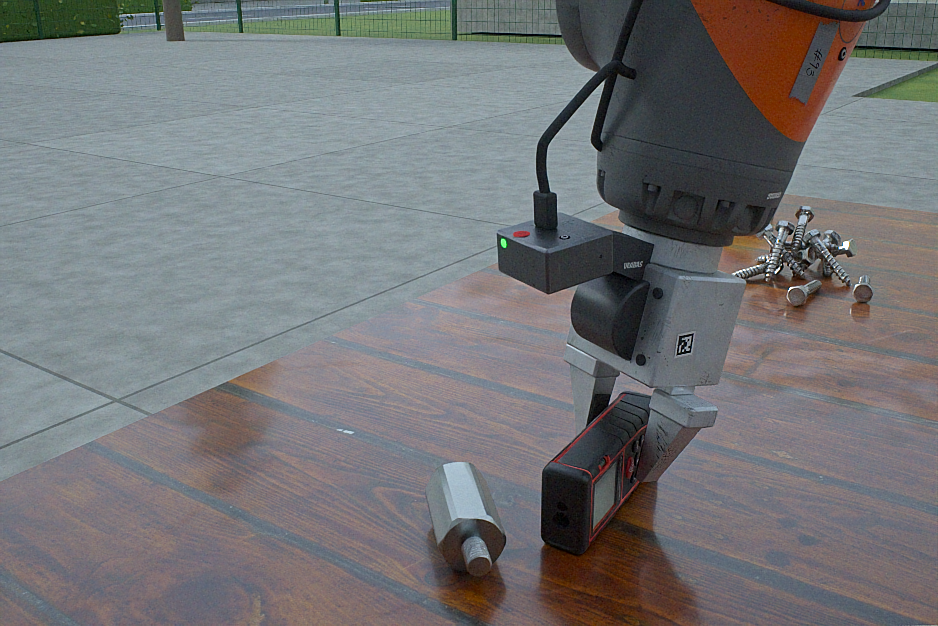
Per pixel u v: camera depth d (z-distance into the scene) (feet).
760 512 1.686
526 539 1.617
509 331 2.557
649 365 1.570
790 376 2.250
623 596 1.465
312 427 2.028
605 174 1.575
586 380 1.788
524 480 1.805
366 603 1.456
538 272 1.438
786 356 2.367
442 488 1.594
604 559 1.558
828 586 1.479
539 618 1.417
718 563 1.543
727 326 1.631
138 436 1.996
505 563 1.552
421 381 2.250
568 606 1.443
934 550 1.565
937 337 2.476
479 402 2.136
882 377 2.237
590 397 1.781
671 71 1.433
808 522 1.653
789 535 1.616
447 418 2.061
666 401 1.609
